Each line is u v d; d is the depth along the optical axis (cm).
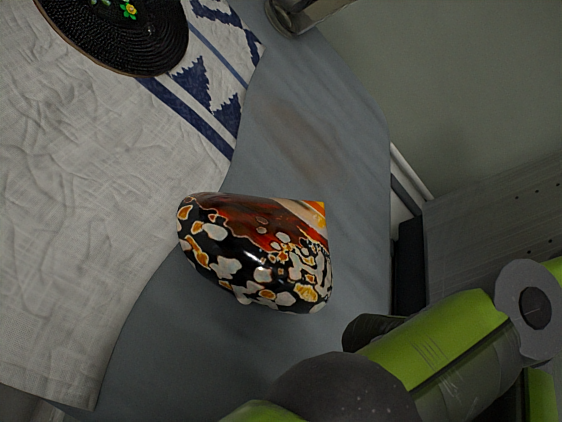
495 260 33.0
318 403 6.2
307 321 27.6
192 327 21.2
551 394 8.6
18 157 17.4
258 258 20.9
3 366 14.3
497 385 7.2
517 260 8.1
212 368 21.2
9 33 18.8
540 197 33.6
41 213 17.5
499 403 8.4
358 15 49.2
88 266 18.2
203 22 30.5
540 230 32.0
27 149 17.9
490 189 37.2
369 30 50.2
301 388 6.4
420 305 35.9
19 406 96.5
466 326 7.3
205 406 20.1
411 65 52.1
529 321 7.7
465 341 7.2
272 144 31.5
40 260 16.8
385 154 45.7
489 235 34.6
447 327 7.3
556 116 53.1
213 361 21.4
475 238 35.3
